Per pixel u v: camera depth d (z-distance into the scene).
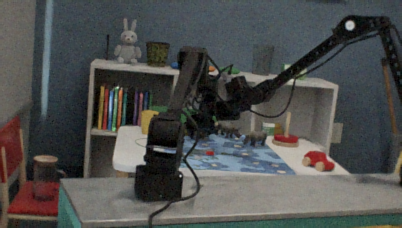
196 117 2.232
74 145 3.192
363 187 1.697
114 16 3.081
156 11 3.095
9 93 2.408
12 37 2.378
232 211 1.375
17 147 2.149
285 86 3.218
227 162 1.961
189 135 2.259
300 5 3.158
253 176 1.699
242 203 1.441
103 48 3.107
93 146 3.184
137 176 1.432
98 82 3.121
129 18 3.090
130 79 3.133
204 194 1.483
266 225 1.394
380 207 1.520
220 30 3.145
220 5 3.120
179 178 1.404
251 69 3.201
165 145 1.430
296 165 2.017
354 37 1.799
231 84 2.050
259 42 3.176
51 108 3.142
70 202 1.350
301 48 3.204
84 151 3.203
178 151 1.400
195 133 2.258
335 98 2.957
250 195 1.513
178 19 3.114
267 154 2.136
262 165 1.967
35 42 3.069
